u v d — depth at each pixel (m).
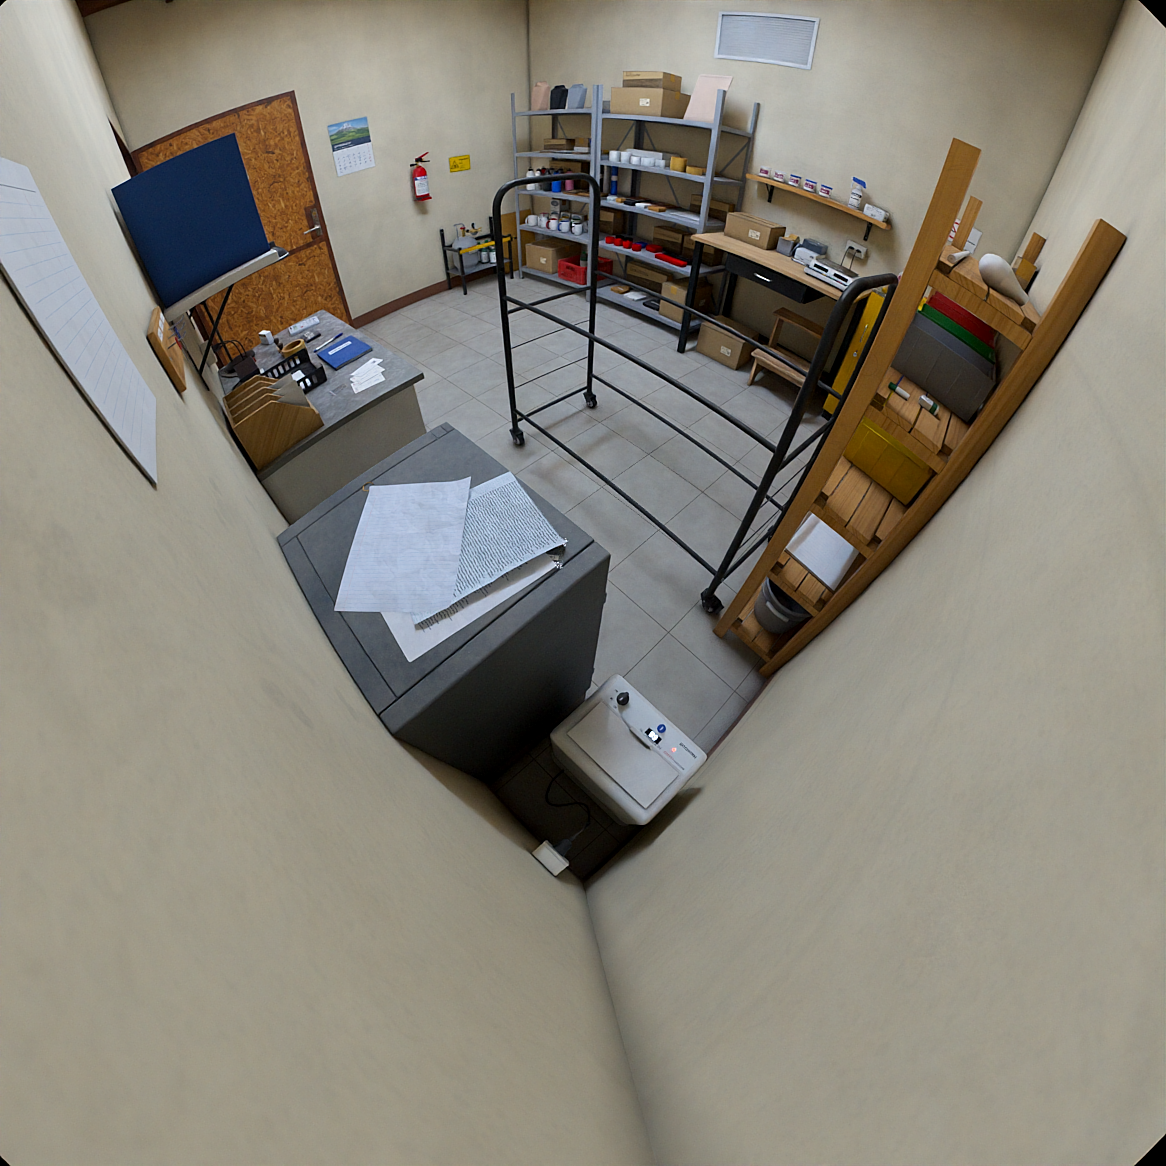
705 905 0.362
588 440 2.114
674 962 0.290
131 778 0.081
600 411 2.239
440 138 2.058
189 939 0.058
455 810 0.554
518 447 2.084
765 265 1.727
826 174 1.434
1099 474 0.161
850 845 0.240
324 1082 0.050
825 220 1.663
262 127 1.171
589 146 2.156
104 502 0.144
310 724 0.299
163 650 0.149
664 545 1.791
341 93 1.340
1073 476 0.201
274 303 2.179
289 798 0.181
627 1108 0.119
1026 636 0.192
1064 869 0.068
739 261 1.832
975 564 0.352
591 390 2.176
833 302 2.023
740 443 2.144
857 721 0.422
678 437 2.144
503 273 1.331
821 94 1.058
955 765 0.192
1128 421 0.131
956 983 0.074
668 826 0.884
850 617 0.880
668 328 2.814
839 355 2.199
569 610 0.758
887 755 0.296
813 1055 0.096
